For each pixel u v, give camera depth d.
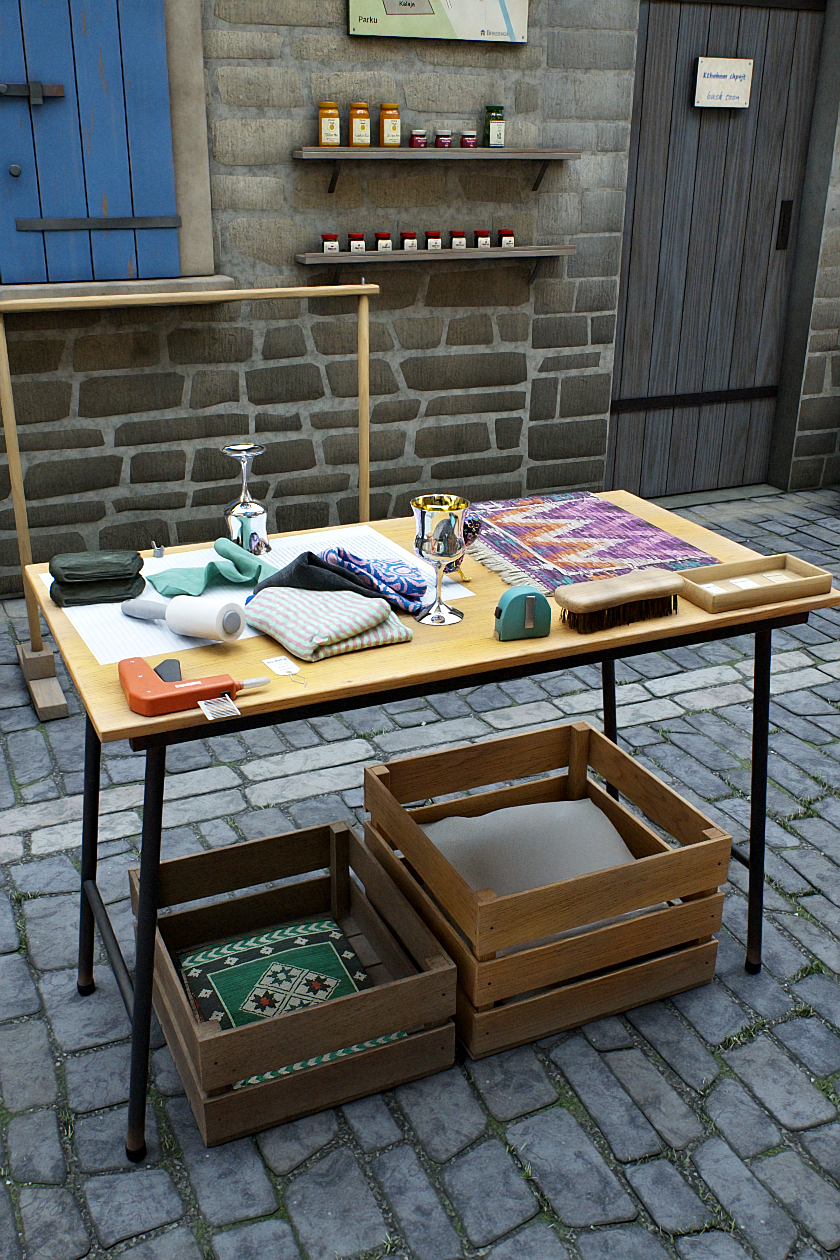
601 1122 1.798
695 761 2.831
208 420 3.791
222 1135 1.738
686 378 4.677
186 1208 1.650
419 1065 1.857
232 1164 1.716
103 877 2.363
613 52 3.922
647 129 4.223
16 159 3.227
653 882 1.933
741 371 4.779
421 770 2.222
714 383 4.743
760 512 4.681
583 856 2.093
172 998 1.812
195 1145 1.747
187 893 2.101
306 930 2.160
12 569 3.700
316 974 2.040
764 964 2.147
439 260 3.927
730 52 4.252
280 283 3.731
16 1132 1.765
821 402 4.838
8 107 3.175
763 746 1.918
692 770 2.787
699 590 1.717
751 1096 1.856
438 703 3.096
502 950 1.931
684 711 3.075
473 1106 1.824
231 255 3.639
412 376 4.035
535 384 4.246
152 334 3.623
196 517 3.892
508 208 3.966
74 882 2.346
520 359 4.186
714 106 4.268
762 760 1.929
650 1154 1.746
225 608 1.529
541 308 4.147
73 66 3.205
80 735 2.907
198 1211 1.646
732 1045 1.951
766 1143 1.764
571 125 3.952
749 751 2.881
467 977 1.877
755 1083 1.876
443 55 3.690
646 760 2.834
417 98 3.705
